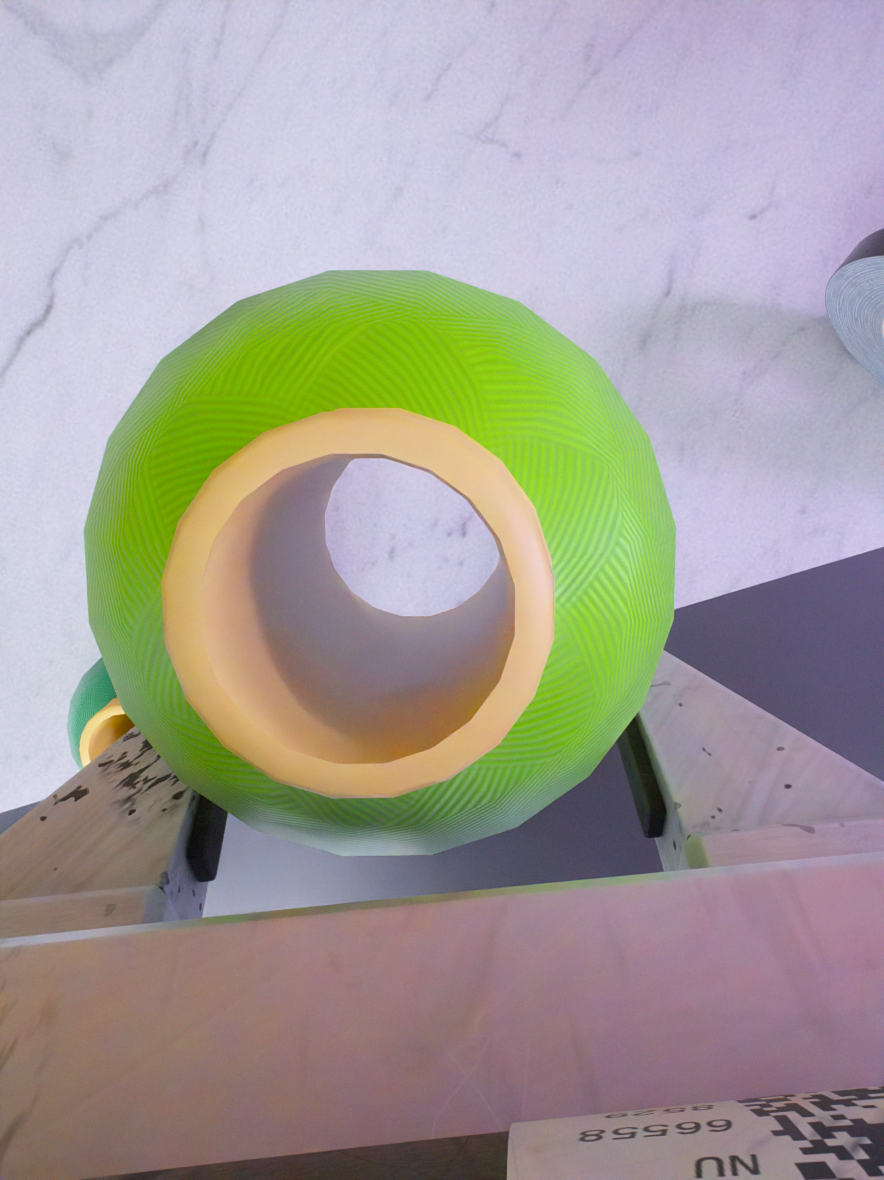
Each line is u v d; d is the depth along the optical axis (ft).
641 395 1.073
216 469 0.175
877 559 1.089
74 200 1.068
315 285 0.235
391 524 1.096
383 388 0.211
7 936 0.239
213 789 0.248
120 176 1.064
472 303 0.234
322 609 0.374
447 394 0.213
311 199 1.061
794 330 1.062
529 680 0.180
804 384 1.068
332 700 0.234
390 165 1.055
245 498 0.175
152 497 0.220
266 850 1.143
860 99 1.036
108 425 1.092
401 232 1.062
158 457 0.221
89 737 0.750
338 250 1.066
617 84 1.040
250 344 0.222
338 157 1.056
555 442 0.219
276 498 0.225
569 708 0.229
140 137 1.059
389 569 1.101
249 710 0.183
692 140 1.044
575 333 1.068
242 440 0.212
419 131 1.051
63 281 1.077
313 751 0.184
